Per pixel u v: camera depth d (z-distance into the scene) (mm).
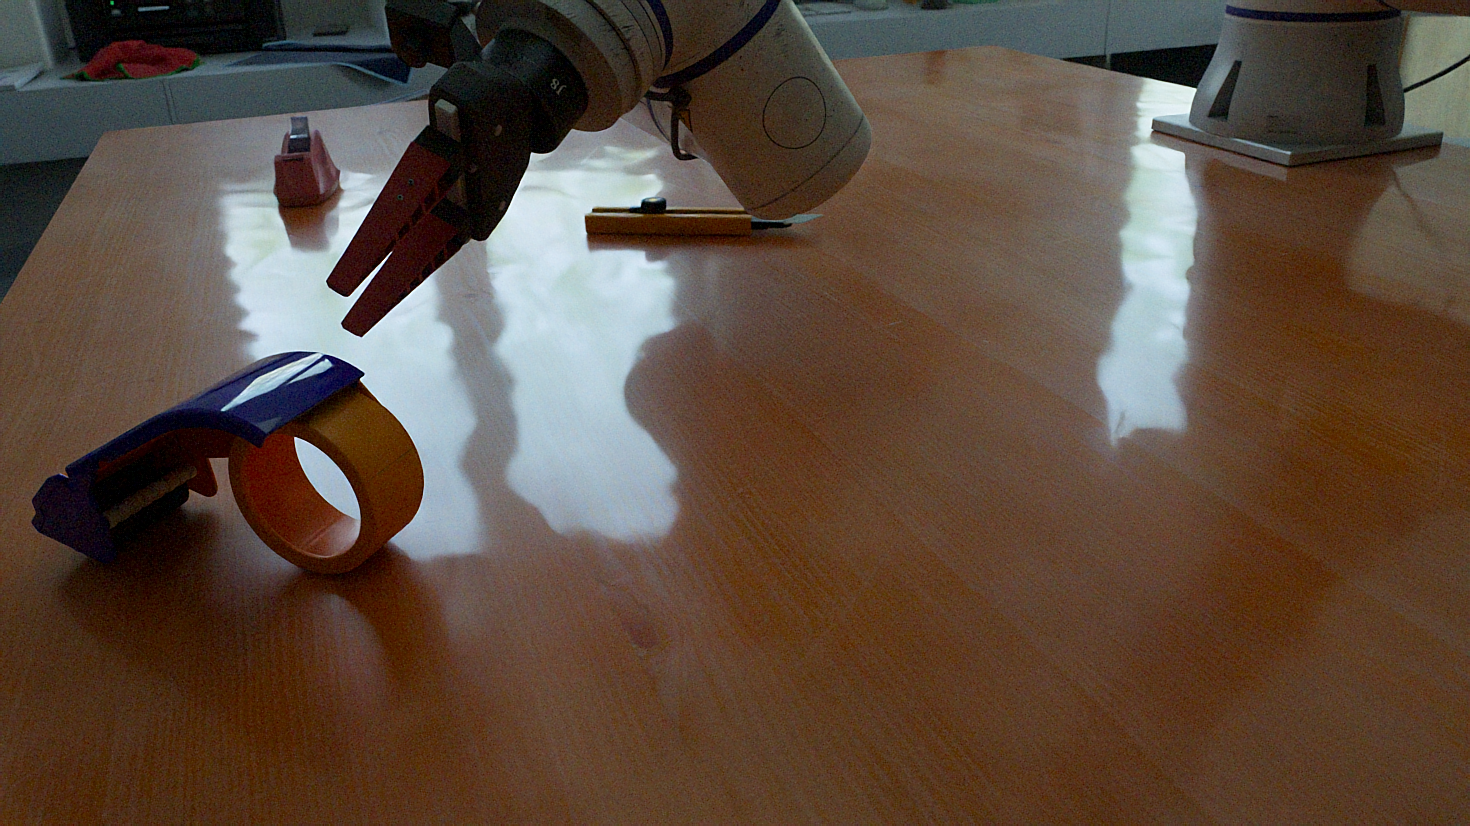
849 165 724
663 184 1101
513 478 573
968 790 369
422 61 615
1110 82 1512
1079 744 387
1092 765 378
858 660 432
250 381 469
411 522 537
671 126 716
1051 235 909
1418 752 377
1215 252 856
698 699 415
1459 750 377
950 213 975
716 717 406
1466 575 467
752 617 459
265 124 1456
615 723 405
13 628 470
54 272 915
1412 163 1075
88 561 515
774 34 672
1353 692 405
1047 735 391
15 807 377
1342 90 1082
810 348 713
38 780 388
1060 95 1441
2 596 492
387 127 1408
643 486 560
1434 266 811
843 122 716
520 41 593
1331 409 610
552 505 547
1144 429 597
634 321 767
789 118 694
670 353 714
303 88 2133
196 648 453
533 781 380
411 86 2197
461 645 449
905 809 363
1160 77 3287
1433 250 843
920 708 406
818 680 422
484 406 652
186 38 2269
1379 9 1064
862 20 2456
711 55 663
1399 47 3838
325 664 441
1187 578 473
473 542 519
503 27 606
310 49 2292
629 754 390
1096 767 377
